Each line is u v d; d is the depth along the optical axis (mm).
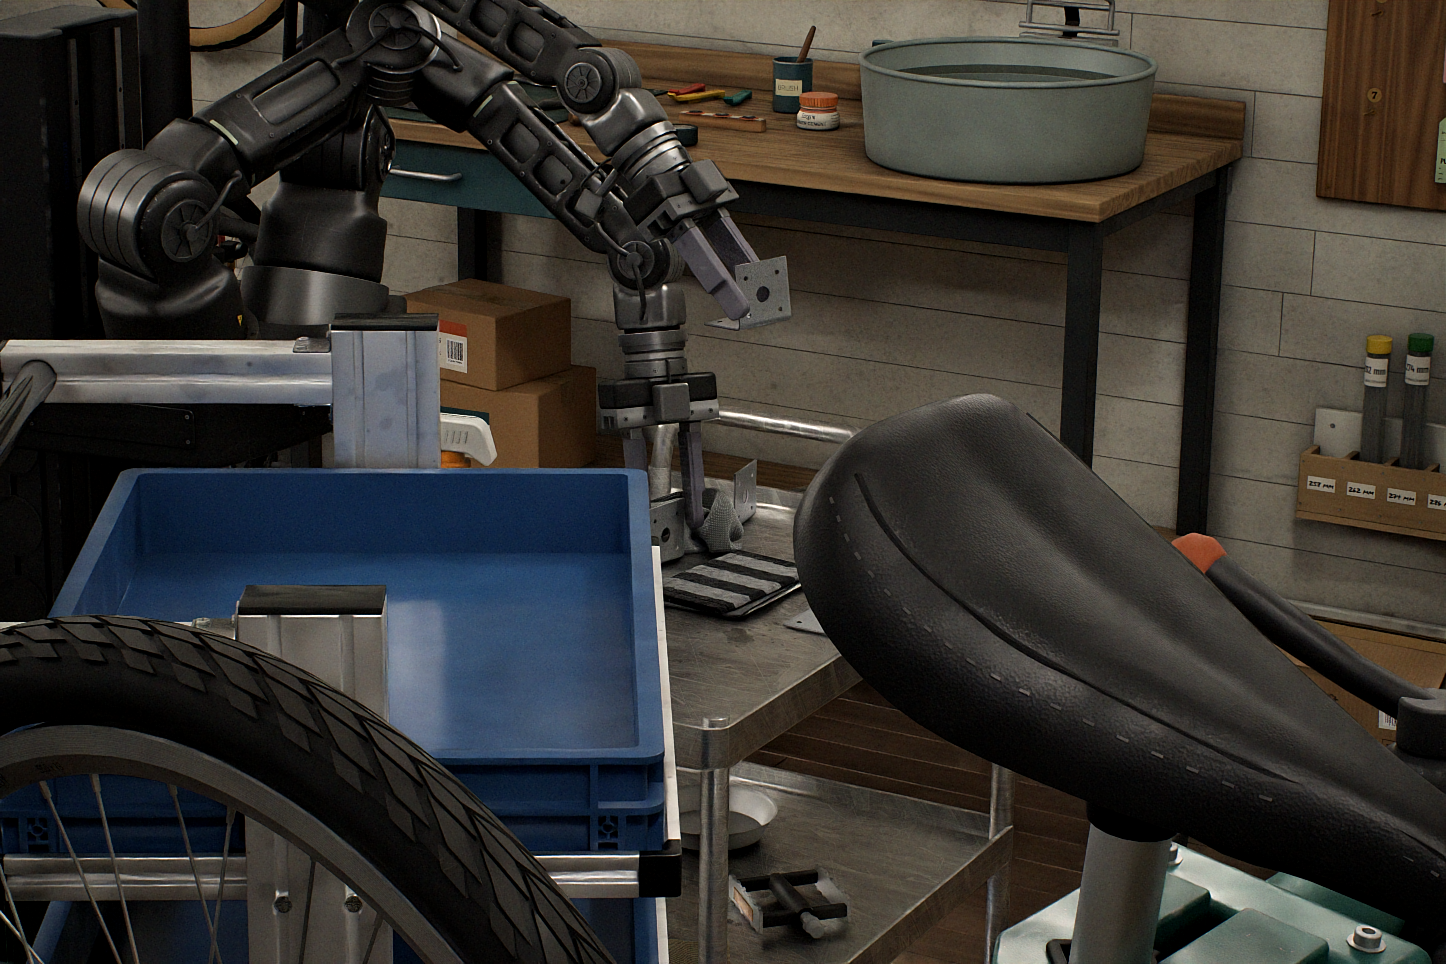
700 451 3135
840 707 4992
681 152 2982
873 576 987
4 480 3264
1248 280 5065
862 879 3191
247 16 5766
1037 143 4575
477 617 2251
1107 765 964
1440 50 4801
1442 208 4861
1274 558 5163
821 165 4730
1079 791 969
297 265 3304
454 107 3118
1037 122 4562
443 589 2310
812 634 2950
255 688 1276
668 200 2937
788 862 3230
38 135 3155
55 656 1346
